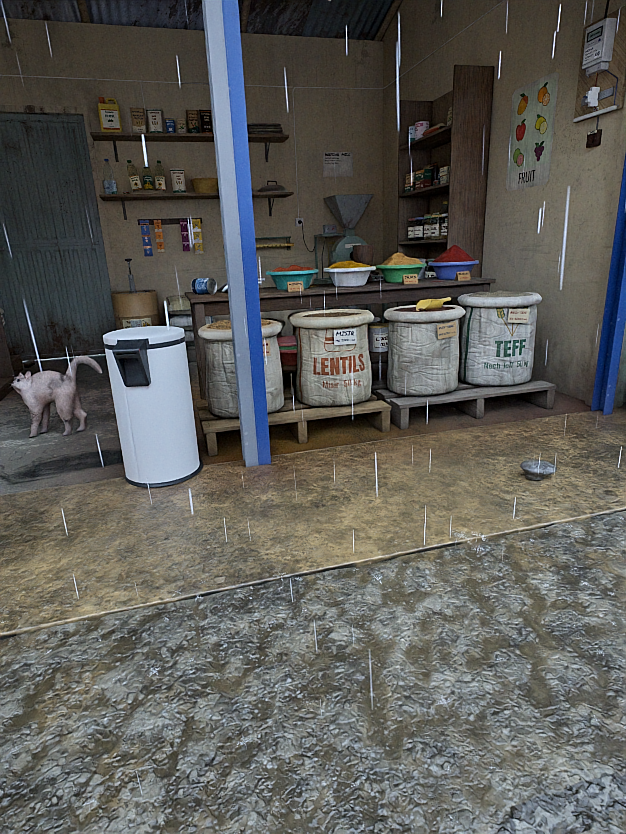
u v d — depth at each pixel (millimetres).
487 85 3322
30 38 4040
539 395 2833
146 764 960
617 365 2602
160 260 4743
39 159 4361
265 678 1136
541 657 1168
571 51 2720
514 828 831
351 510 1819
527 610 1319
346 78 4723
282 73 4573
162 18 4309
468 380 2841
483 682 1100
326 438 2517
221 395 2424
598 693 1074
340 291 2859
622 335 2556
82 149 4412
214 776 934
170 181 4580
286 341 3243
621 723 1000
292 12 4397
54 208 4481
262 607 1361
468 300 2730
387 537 1642
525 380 2809
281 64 4550
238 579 1465
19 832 859
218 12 1725
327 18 4543
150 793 909
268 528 1726
